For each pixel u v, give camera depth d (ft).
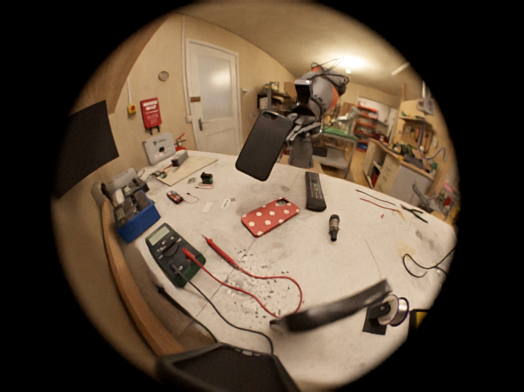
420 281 0.373
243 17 1.952
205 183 1.587
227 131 5.916
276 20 2.122
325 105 0.969
